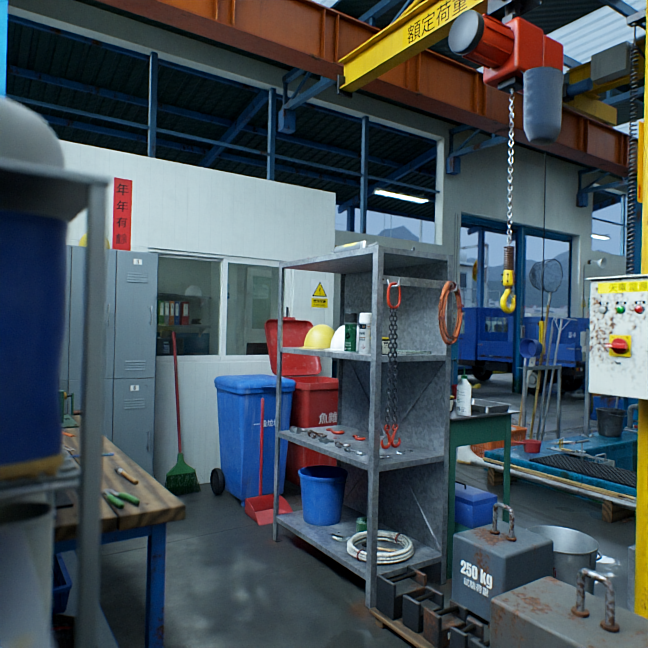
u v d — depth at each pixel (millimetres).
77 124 8856
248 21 3946
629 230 2048
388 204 13739
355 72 3559
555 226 11977
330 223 5115
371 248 2552
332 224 5128
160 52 7108
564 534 2860
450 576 2836
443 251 10031
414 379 3000
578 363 10685
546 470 4534
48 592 867
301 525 3138
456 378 10255
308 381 4651
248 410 3835
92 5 6597
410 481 3009
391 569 2590
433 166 11641
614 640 1611
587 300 12704
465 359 12952
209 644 2201
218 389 4117
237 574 2826
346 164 11219
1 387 744
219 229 4492
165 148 9980
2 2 3063
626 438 5832
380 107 9161
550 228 11875
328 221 5102
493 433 3026
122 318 3603
